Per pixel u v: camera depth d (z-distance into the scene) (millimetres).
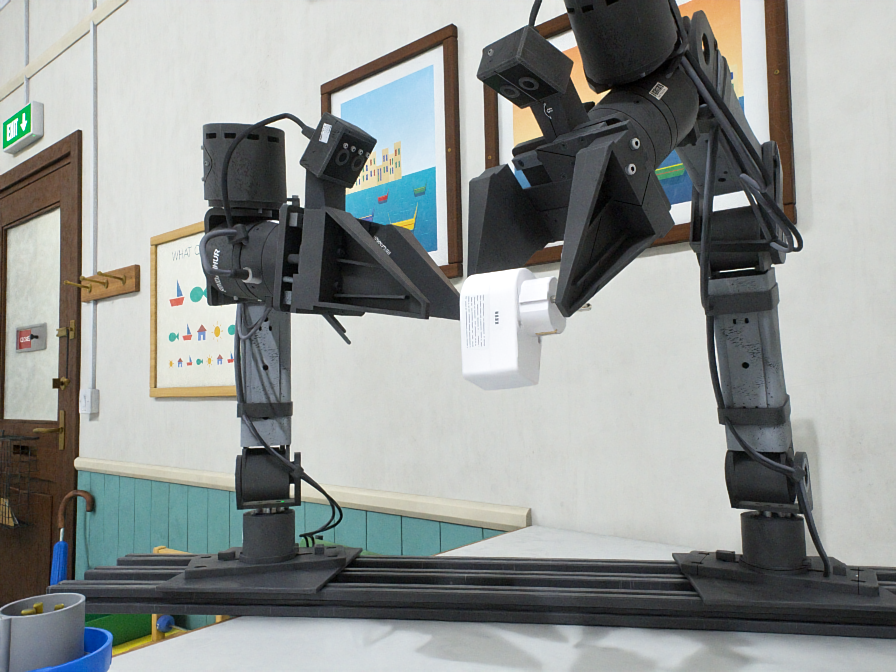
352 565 902
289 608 779
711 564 789
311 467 1696
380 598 764
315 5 1749
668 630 714
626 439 1158
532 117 1295
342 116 1654
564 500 1231
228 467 1932
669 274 1120
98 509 2431
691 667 623
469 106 1408
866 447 935
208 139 510
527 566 869
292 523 864
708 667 623
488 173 488
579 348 1222
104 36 2548
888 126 934
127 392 2343
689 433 1089
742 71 1050
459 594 751
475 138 1395
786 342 1003
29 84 3020
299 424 1733
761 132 1029
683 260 1106
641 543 1093
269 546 839
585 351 1214
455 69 1420
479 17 1399
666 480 1111
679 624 716
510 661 642
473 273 470
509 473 1310
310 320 1720
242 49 1959
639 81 471
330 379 1662
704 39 542
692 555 830
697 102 487
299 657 663
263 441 808
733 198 1051
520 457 1295
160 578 872
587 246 407
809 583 730
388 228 516
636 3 427
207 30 2085
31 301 3004
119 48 2466
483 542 1119
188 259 2099
